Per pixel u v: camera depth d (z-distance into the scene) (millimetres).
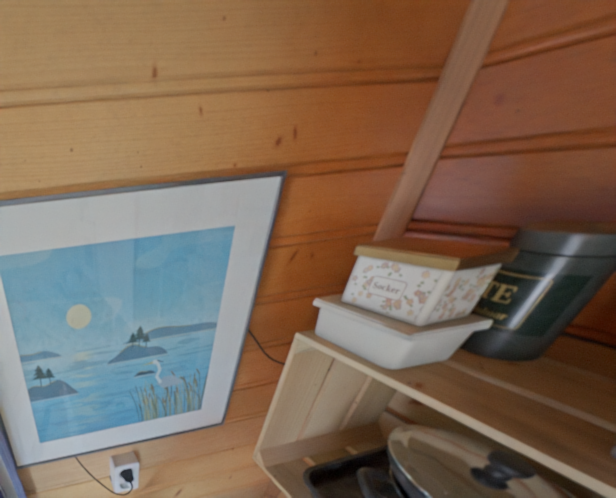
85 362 572
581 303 309
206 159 444
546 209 390
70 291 491
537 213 398
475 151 443
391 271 350
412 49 418
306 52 397
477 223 455
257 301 598
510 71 396
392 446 409
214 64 386
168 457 815
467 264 296
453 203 476
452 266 297
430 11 398
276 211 479
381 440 629
